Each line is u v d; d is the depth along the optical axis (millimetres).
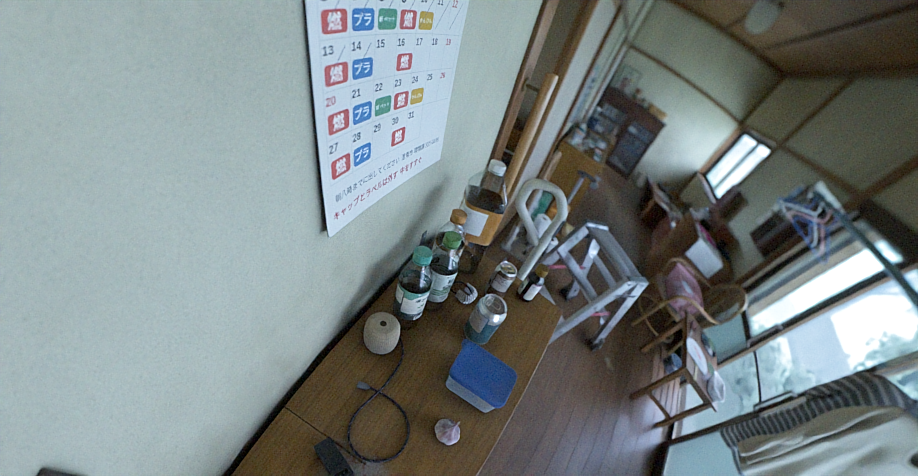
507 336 718
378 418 688
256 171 235
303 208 334
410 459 673
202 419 481
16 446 203
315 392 700
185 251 249
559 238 1810
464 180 658
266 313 443
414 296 592
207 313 340
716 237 931
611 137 1220
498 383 619
